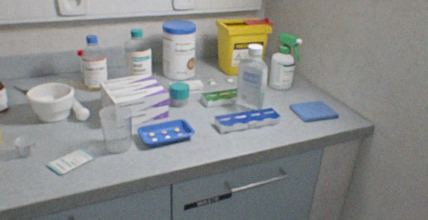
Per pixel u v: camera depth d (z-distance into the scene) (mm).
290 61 1156
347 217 1209
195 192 905
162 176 800
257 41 1250
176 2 1231
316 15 1196
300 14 1268
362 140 1097
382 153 1037
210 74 1283
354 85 1093
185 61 1197
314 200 1131
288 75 1175
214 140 919
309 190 1098
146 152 857
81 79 1186
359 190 1140
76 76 1204
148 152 858
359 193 1142
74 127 933
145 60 1091
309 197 1114
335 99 1165
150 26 1295
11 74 1151
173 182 821
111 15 1172
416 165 943
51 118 939
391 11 941
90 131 921
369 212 1116
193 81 1173
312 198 1126
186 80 1227
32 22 1132
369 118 1060
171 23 1193
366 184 1110
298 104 1088
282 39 1153
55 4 1090
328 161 1075
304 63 1289
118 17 1185
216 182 920
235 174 936
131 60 1081
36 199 702
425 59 876
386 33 964
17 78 1165
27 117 962
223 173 917
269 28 1238
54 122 948
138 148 869
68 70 1220
